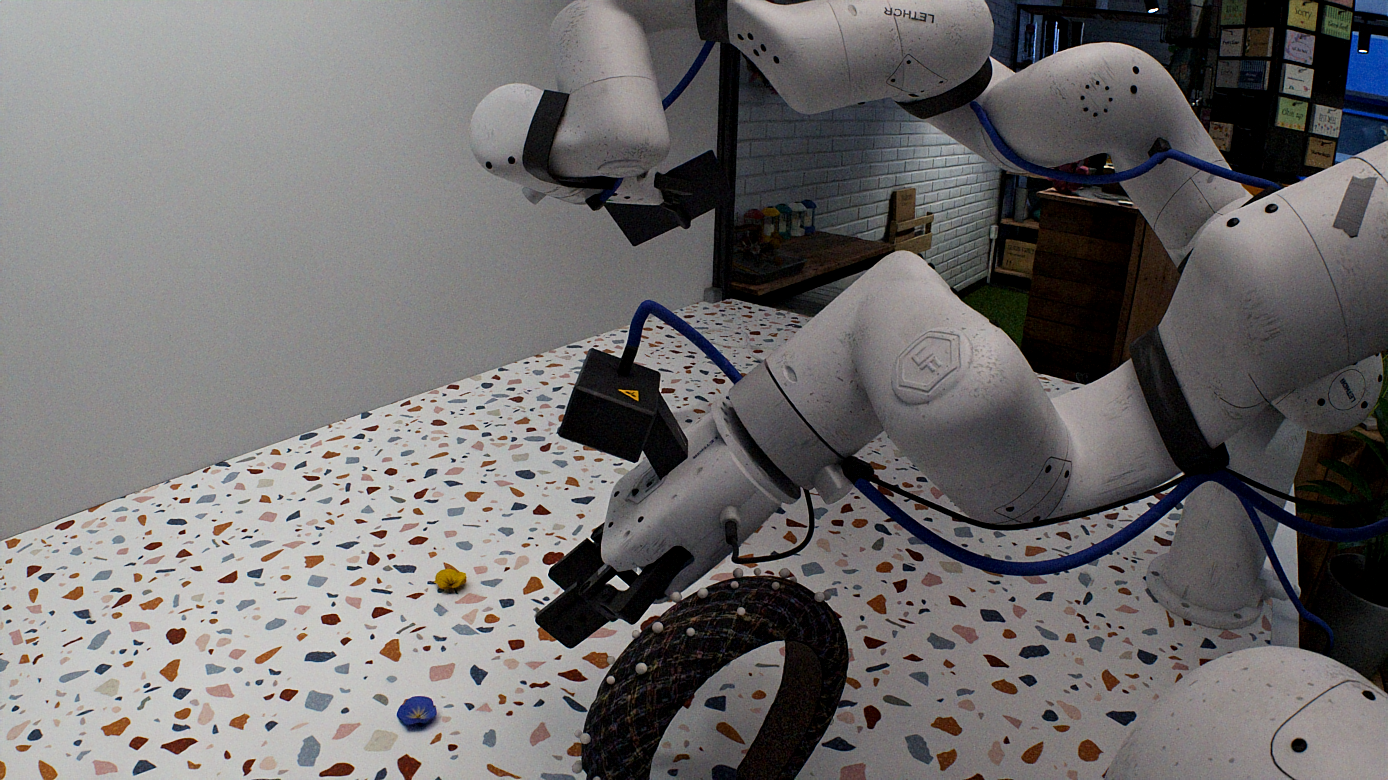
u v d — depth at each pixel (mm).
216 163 797
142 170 729
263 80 815
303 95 861
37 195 643
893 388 348
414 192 1027
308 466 890
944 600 690
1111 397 389
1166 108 506
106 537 705
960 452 330
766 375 426
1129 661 596
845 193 3290
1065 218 3015
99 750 450
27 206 637
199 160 779
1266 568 713
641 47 551
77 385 720
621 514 453
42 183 644
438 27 984
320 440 958
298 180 886
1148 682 569
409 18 945
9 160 611
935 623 658
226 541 725
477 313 1169
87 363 725
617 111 532
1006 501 367
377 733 513
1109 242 2926
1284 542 763
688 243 1540
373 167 966
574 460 940
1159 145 515
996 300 4884
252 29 785
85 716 477
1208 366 317
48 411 698
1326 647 603
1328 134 1244
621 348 1331
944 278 4567
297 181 886
